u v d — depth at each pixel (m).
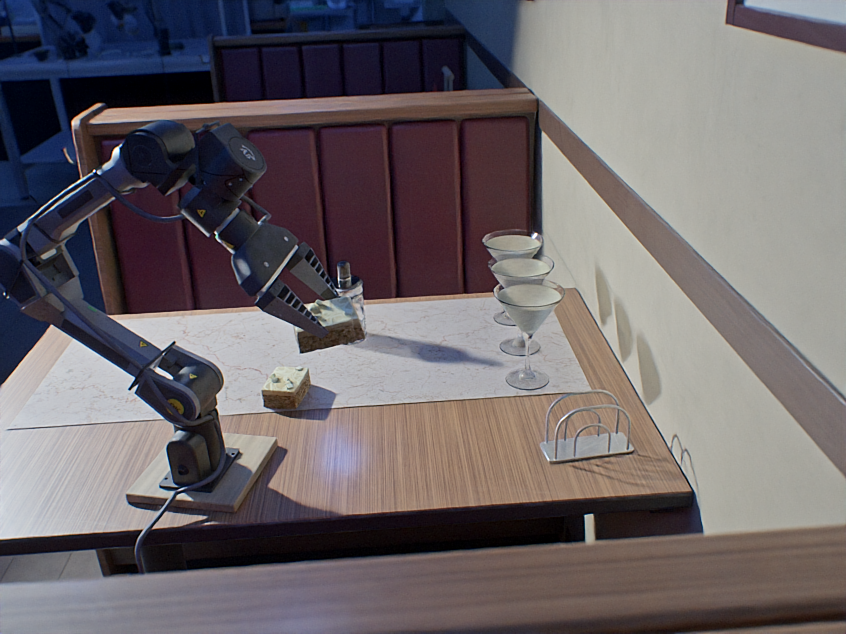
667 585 0.503
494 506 1.075
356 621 0.487
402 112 1.957
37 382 1.427
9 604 0.511
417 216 2.057
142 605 0.506
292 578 0.522
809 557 0.520
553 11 1.772
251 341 1.536
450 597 0.501
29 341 3.277
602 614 0.484
